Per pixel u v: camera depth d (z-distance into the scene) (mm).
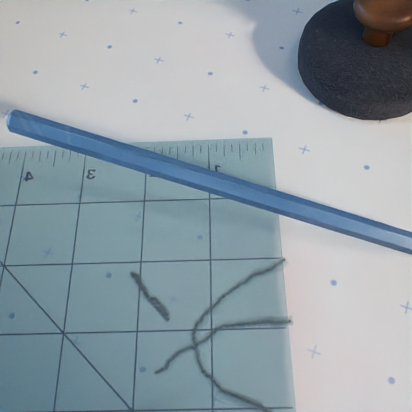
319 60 208
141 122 217
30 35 246
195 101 222
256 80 226
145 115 219
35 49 241
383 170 201
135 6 252
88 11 252
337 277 180
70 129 167
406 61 203
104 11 251
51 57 238
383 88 200
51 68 235
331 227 175
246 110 218
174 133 214
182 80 228
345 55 206
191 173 169
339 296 177
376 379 163
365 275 180
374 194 196
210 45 237
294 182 200
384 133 209
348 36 211
